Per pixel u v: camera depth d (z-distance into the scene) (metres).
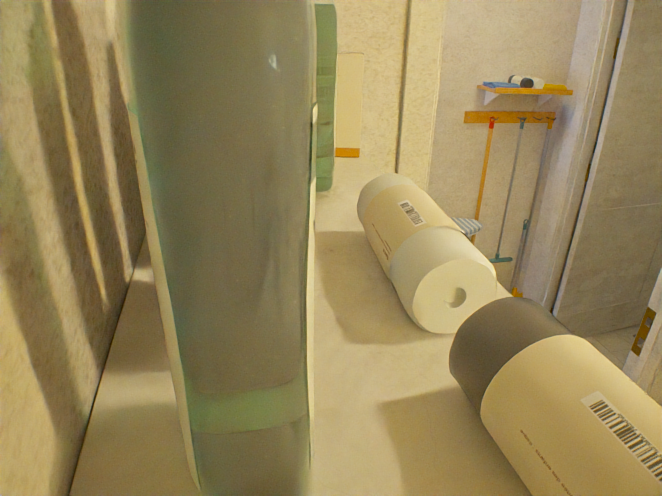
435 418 0.218
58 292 0.192
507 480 0.186
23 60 0.168
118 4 0.340
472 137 2.421
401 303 0.307
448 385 0.238
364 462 0.195
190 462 0.156
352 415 0.219
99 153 0.272
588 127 2.322
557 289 3.020
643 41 2.155
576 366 0.168
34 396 0.159
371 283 0.329
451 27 2.149
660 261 2.918
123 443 0.199
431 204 0.319
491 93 2.274
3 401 0.136
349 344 0.267
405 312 0.298
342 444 0.203
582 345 0.180
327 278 0.334
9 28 0.156
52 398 0.174
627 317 3.063
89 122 0.254
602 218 2.572
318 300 0.308
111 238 0.288
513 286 2.932
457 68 2.242
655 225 2.759
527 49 2.273
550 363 0.172
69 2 0.224
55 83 0.202
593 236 2.621
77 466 0.187
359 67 0.570
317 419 0.216
